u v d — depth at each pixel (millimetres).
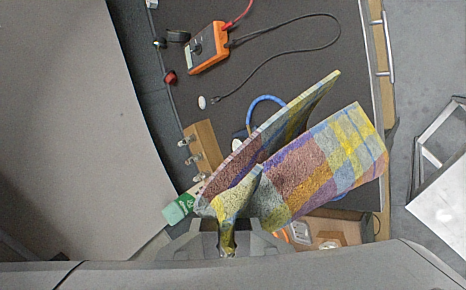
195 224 73
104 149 227
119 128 252
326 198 168
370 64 227
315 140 146
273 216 116
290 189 125
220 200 78
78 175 178
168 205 402
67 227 160
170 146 434
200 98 353
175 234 483
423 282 68
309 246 540
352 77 243
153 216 385
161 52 290
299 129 205
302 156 134
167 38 209
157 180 389
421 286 65
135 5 174
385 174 1051
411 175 635
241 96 321
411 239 1544
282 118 121
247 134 362
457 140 965
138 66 257
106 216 249
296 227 505
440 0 523
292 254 65
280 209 120
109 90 200
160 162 391
